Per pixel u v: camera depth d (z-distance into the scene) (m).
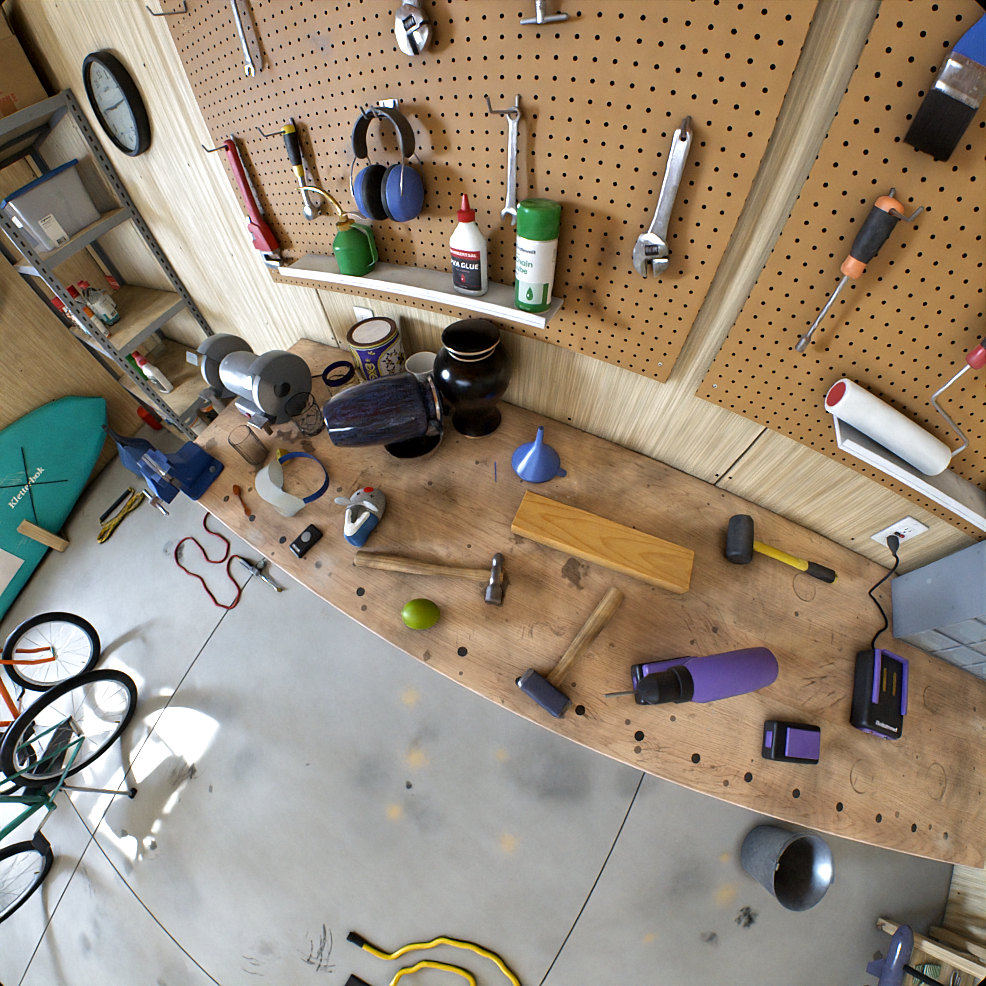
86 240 0.782
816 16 0.149
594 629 0.608
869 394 0.378
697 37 0.212
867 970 0.509
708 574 0.677
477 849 1.040
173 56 0.387
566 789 1.148
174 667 1.364
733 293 0.449
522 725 1.283
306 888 0.931
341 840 1.044
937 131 0.146
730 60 0.216
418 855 1.026
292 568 0.708
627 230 0.439
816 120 0.227
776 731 0.480
